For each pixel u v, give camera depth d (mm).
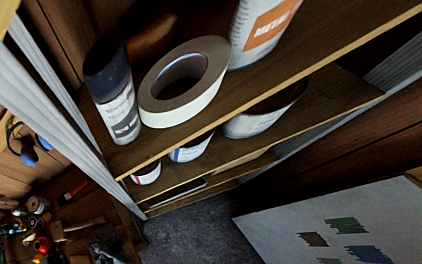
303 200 586
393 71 308
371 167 446
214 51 231
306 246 649
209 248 1059
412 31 304
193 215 1128
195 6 289
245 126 414
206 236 1074
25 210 1021
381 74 322
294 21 213
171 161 570
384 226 433
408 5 165
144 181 587
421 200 365
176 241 1181
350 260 535
